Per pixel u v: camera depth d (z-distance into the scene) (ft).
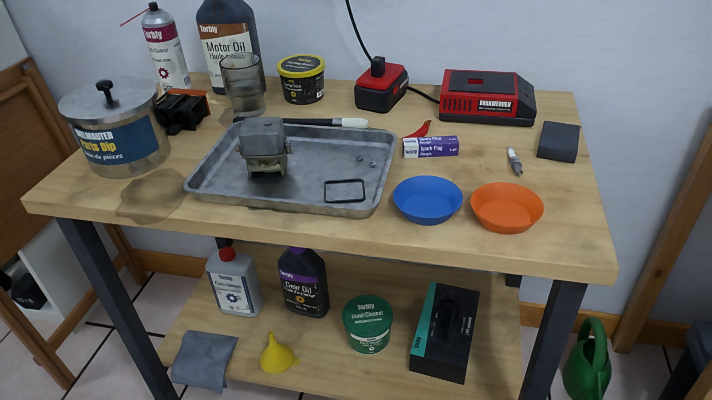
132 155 2.663
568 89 3.309
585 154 2.694
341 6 3.305
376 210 2.409
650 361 4.408
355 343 3.719
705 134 3.213
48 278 4.540
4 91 3.857
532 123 2.901
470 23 3.187
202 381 3.738
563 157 2.623
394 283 4.333
